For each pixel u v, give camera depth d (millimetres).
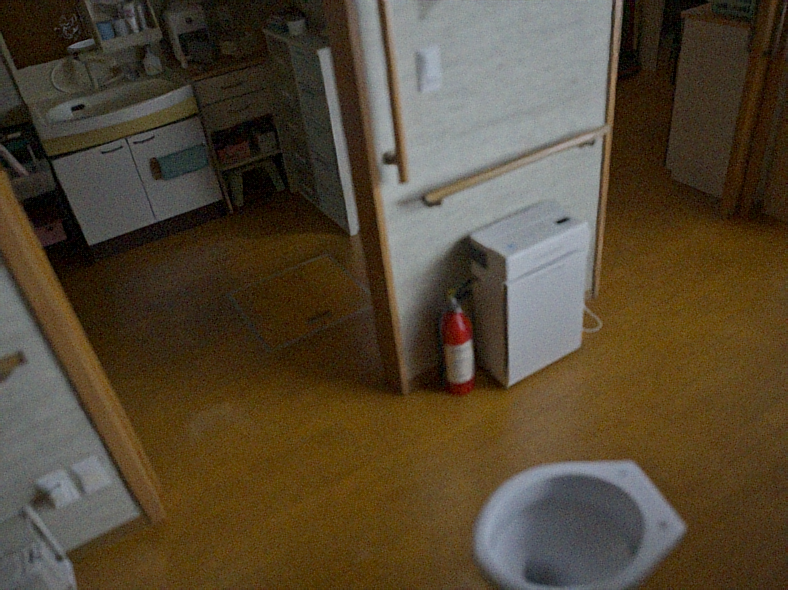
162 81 3401
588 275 2671
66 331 1622
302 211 3683
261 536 1984
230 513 2066
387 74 1702
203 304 3039
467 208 2151
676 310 2626
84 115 3330
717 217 3153
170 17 3361
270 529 2001
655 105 4364
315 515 2025
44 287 1544
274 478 2161
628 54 5020
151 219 3497
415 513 1991
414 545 1902
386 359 2412
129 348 2827
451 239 2178
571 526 1604
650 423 2171
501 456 2131
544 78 2066
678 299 2681
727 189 3052
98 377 1834
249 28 3585
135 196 3396
